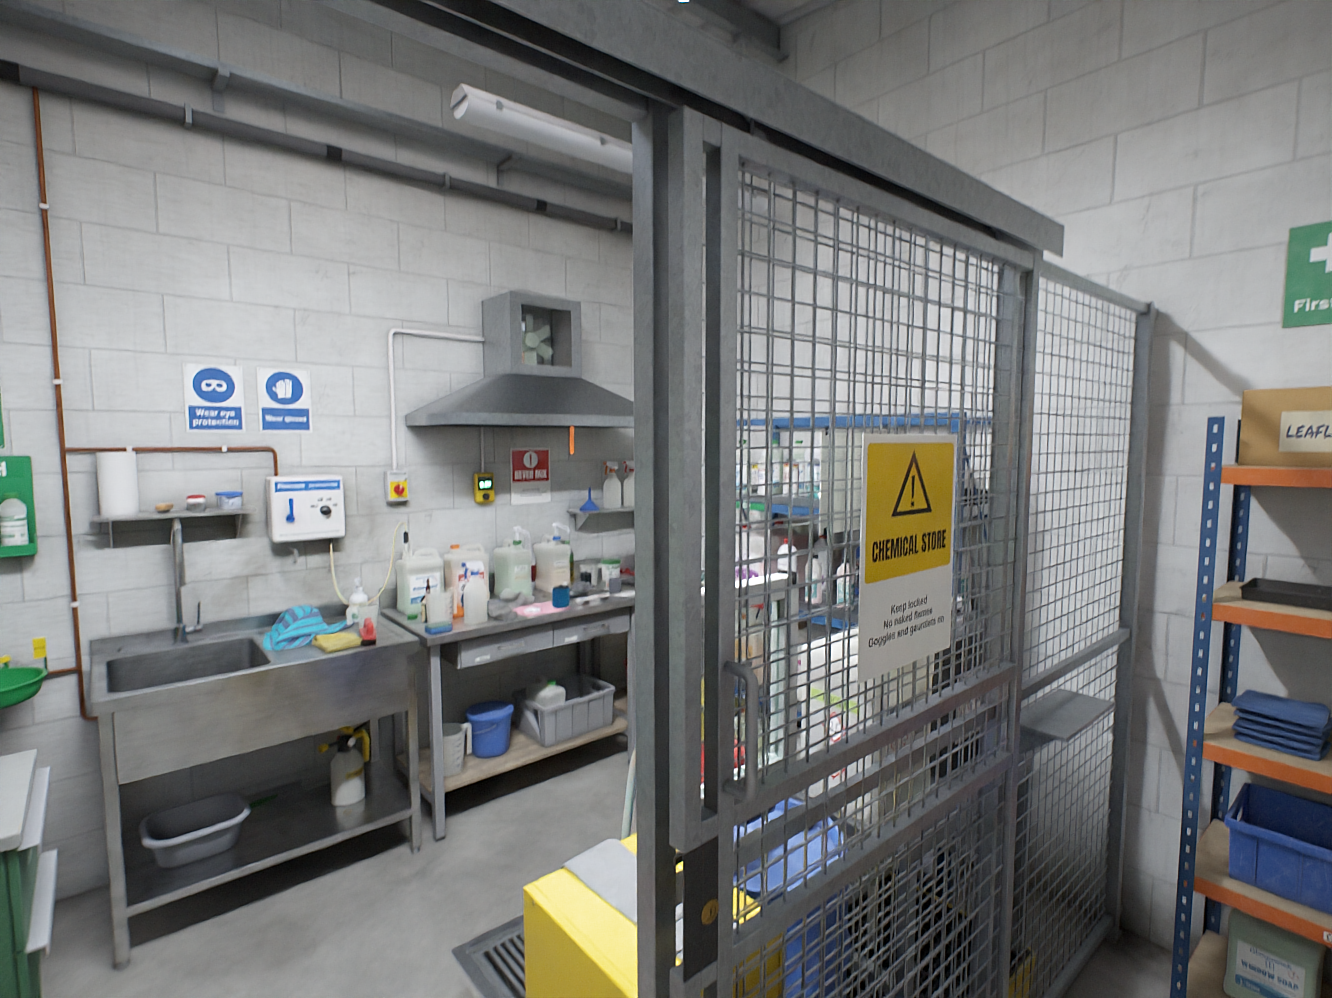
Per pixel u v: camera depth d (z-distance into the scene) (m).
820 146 0.912
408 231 3.149
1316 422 1.660
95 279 2.447
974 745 1.385
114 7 2.434
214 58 2.633
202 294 2.655
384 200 3.072
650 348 0.830
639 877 0.910
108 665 2.440
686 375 0.791
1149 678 2.239
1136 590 2.176
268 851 2.453
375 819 2.660
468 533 3.434
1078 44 2.294
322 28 2.867
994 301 2.553
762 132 0.865
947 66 2.640
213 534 2.728
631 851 1.365
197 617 2.665
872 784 1.233
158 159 2.541
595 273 3.830
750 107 0.822
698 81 0.766
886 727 1.141
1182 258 2.110
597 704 3.467
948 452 1.222
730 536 0.856
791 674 1.113
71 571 2.436
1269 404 1.727
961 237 1.192
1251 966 1.853
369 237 3.041
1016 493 1.439
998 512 1.523
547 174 3.530
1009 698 1.478
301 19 2.815
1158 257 2.157
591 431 3.880
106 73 2.431
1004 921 1.514
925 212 1.111
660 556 0.857
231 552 2.772
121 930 2.150
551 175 3.544
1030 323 1.403
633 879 1.273
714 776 0.877
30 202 2.325
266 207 2.776
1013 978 1.799
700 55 0.765
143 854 2.437
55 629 2.436
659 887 0.893
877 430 1.235
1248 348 2.002
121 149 2.471
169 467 2.621
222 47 2.647
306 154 2.858
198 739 2.238
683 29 0.747
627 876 1.282
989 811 1.577
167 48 2.421
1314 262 1.882
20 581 2.369
